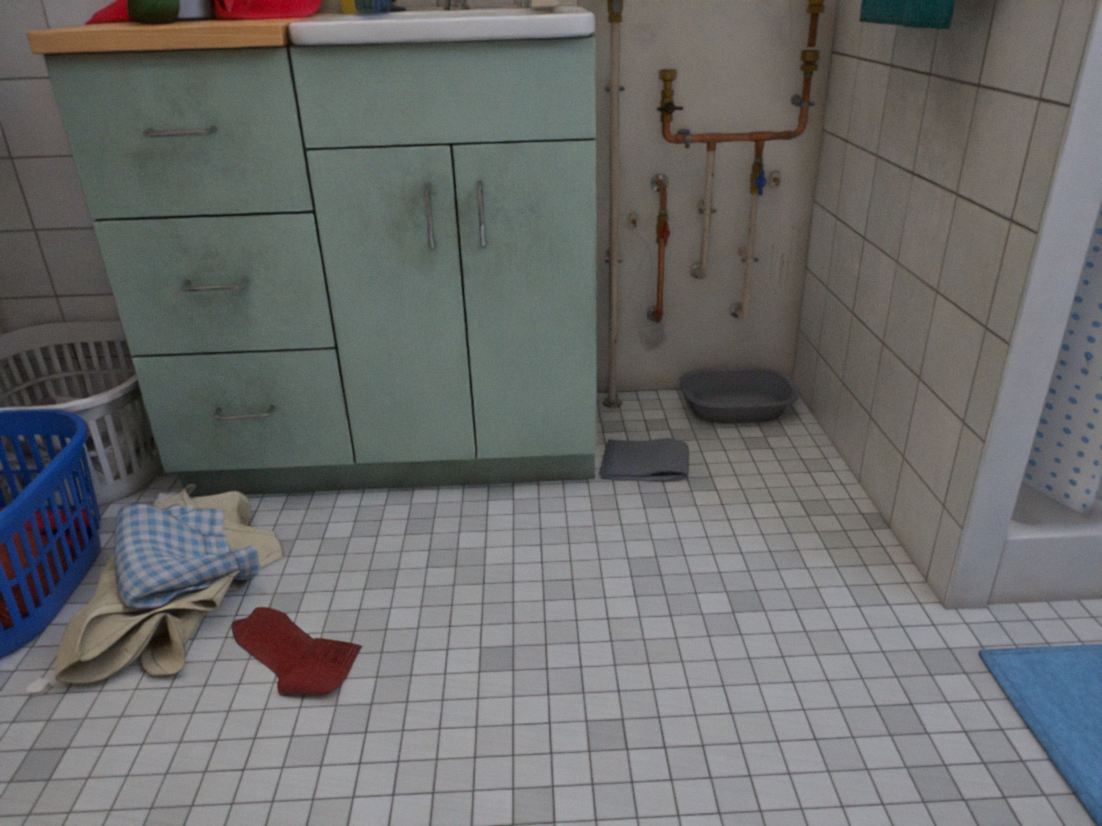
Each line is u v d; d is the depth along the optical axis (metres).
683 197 1.795
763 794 1.015
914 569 1.387
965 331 1.200
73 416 1.443
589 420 1.534
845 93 1.603
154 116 1.255
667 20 1.630
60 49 1.191
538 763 1.064
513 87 1.257
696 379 1.953
